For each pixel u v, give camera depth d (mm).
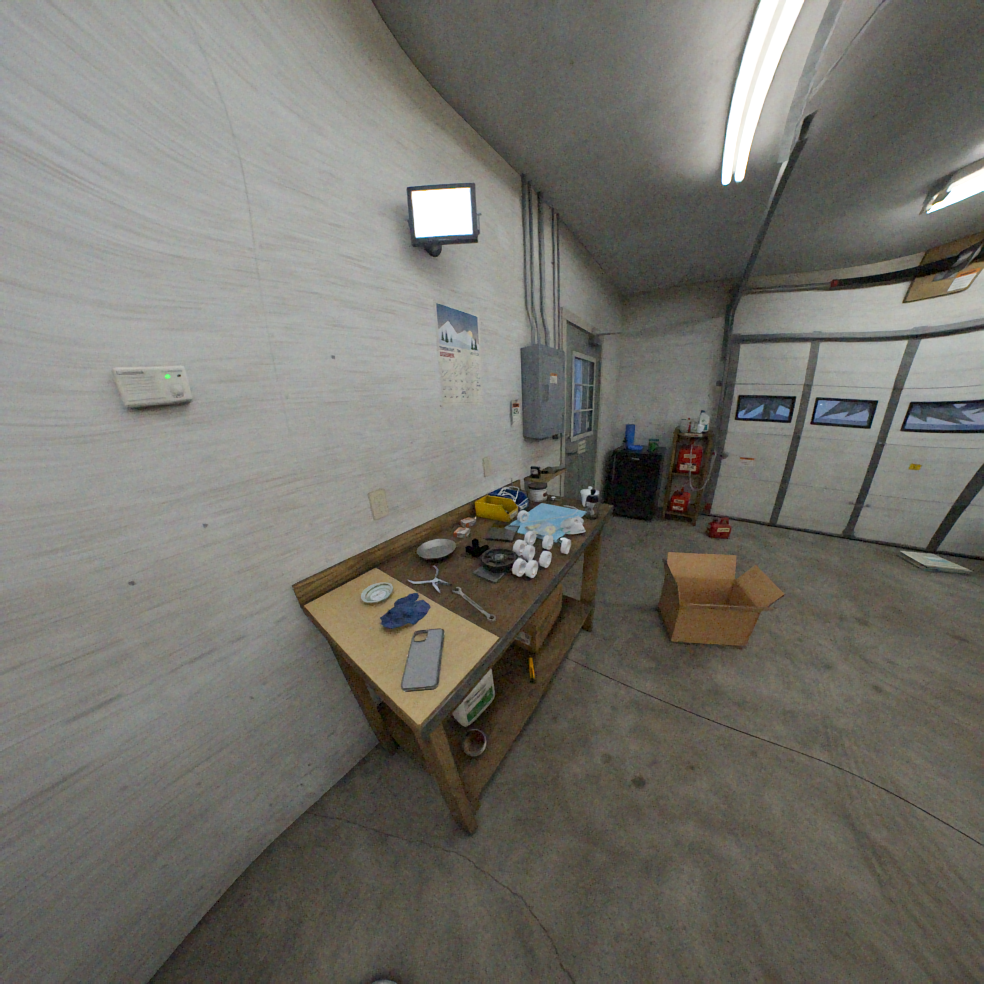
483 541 1133
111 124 370
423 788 960
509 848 773
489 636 660
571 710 1260
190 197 434
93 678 426
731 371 2702
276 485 704
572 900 635
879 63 786
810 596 1795
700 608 1467
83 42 360
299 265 636
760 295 2364
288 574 760
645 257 2171
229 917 616
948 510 1923
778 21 654
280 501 718
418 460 1099
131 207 386
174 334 469
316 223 638
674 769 965
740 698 1203
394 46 657
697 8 642
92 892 479
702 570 1738
